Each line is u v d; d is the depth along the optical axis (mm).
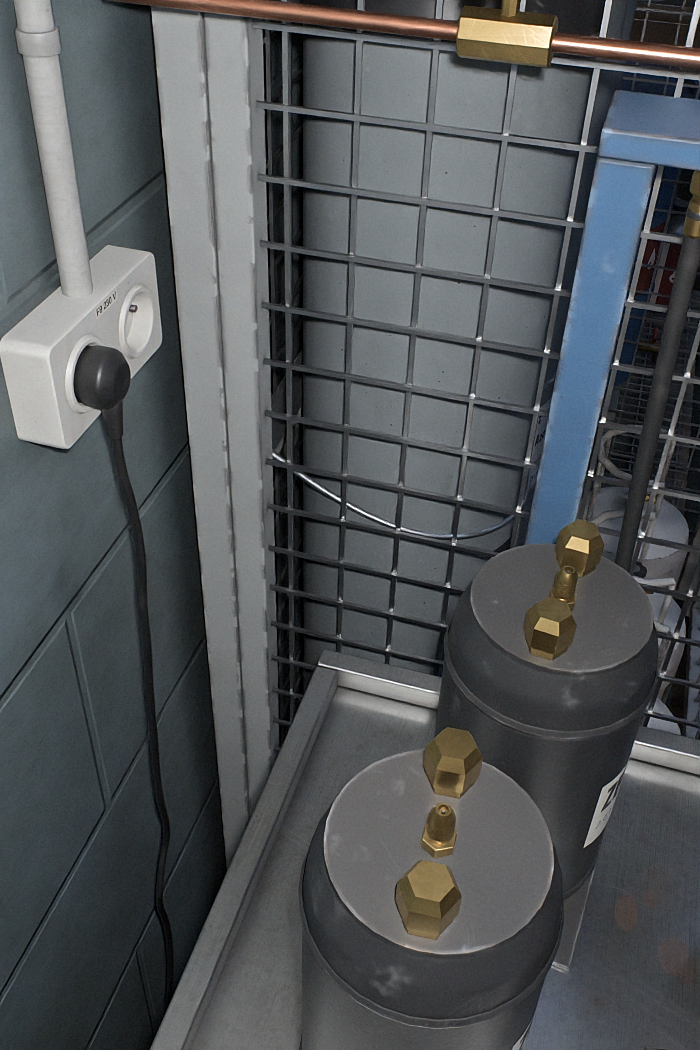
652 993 626
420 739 769
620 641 517
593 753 532
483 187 737
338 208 783
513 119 710
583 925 659
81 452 730
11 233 591
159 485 881
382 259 783
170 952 1074
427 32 548
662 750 746
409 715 786
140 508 852
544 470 648
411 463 896
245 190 715
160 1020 1228
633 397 2531
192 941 1294
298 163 1060
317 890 421
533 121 717
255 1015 608
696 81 1887
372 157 738
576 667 502
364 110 721
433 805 438
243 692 1070
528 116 713
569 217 676
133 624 890
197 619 1052
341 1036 447
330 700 788
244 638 1015
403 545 958
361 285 806
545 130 728
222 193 721
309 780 738
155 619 938
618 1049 600
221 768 1164
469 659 529
